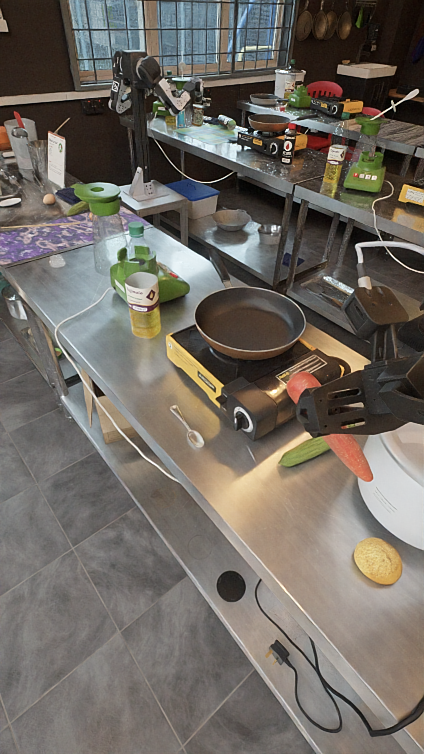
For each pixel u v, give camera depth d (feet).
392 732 1.756
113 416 4.774
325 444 2.722
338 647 1.959
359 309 1.259
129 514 5.197
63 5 8.515
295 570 2.212
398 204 6.296
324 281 8.389
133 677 3.976
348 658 1.929
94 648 4.138
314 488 2.586
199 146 8.346
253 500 2.510
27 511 5.186
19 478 5.530
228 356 3.078
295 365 2.965
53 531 5.005
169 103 7.576
